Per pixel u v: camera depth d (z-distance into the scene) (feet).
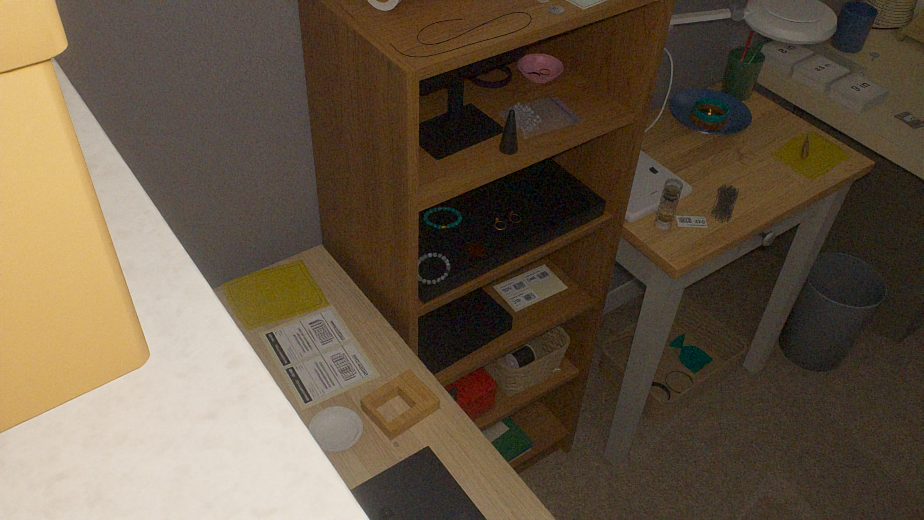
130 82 3.695
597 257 5.281
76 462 0.673
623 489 6.459
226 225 4.502
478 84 4.618
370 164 3.937
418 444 3.825
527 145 4.220
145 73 3.712
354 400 3.990
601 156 4.862
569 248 5.503
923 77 6.399
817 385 7.282
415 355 4.207
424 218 4.822
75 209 0.609
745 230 5.211
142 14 3.546
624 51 4.372
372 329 4.321
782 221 5.741
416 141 3.555
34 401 0.688
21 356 0.654
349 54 3.665
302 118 4.378
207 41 3.798
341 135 4.093
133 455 0.680
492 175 4.064
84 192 0.606
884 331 7.708
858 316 6.829
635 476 6.548
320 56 3.935
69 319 0.662
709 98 6.072
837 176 5.657
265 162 4.405
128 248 0.855
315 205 4.805
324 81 4.010
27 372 0.667
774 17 4.746
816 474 6.626
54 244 0.615
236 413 0.713
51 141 0.567
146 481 0.663
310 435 0.702
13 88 0.531
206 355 0.758
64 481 0.660
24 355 0.655
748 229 5.219
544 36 3.644
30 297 0.628
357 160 4.048
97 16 3.440
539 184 5.129
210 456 0.682
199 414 0.711
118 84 3.668
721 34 6.230
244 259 4.726
